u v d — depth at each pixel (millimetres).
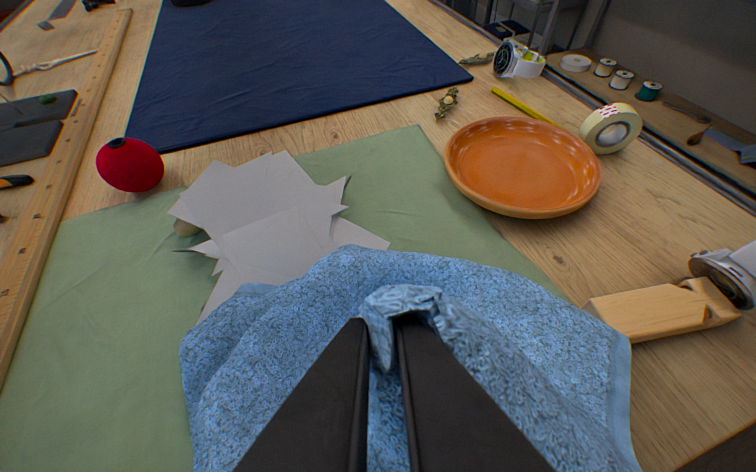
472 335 87
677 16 1532
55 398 228
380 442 95
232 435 171
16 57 628
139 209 345
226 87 495
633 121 331
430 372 65
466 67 515
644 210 312
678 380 218
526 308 210
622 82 1581
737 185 1485
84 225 334
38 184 368
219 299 243
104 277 292
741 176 1194
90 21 743
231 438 170
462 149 367
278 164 335
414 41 570
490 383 83
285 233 279
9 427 218
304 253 274
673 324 222
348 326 86
